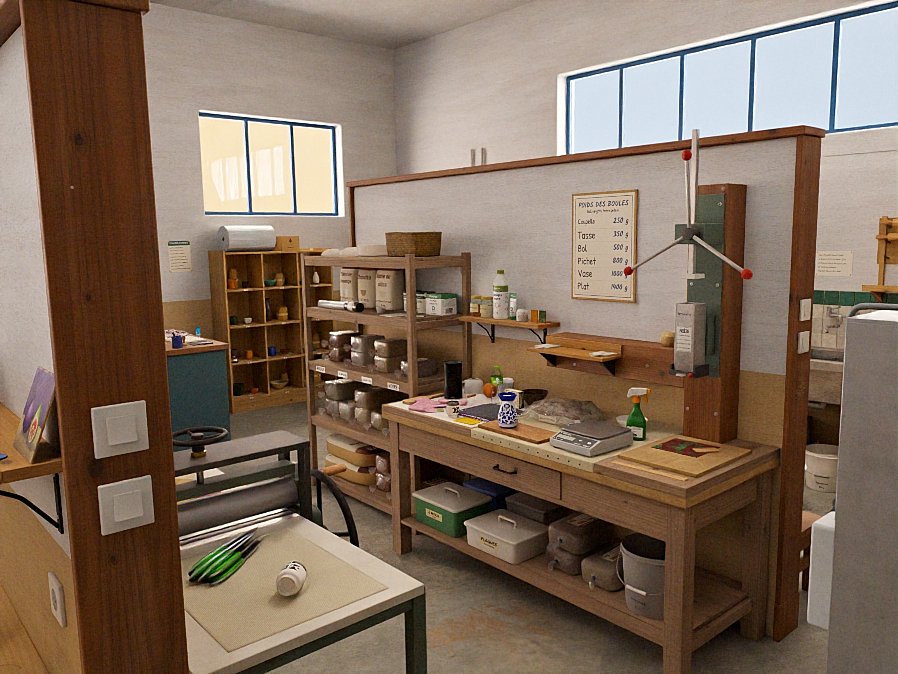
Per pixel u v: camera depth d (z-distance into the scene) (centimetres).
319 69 779.4
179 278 701.2
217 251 699.9
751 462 278.0
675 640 261.2
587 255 356.4
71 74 110.2
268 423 673.6
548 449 296.0
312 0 662.3
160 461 124.5
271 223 759.1
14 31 125.3
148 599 125.3
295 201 789.3
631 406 347.0
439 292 446.9
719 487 263.2
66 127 110.4
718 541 319.2
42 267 123.5
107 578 120.5
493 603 335.7
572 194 359.7
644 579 279.6
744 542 299.9
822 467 470.0
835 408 507.1
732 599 296.0
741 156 293.7
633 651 295.2
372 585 173.5
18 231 135.3
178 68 682.5
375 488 448.9
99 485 118.3
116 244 116.6
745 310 299.0
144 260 119.7
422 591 173.8
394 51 838.4
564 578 316.5
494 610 329.4
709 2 546.3
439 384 416.1
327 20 723.4
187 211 700.4
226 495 205.9
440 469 453.0
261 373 743.8
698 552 327.4
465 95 756.5
